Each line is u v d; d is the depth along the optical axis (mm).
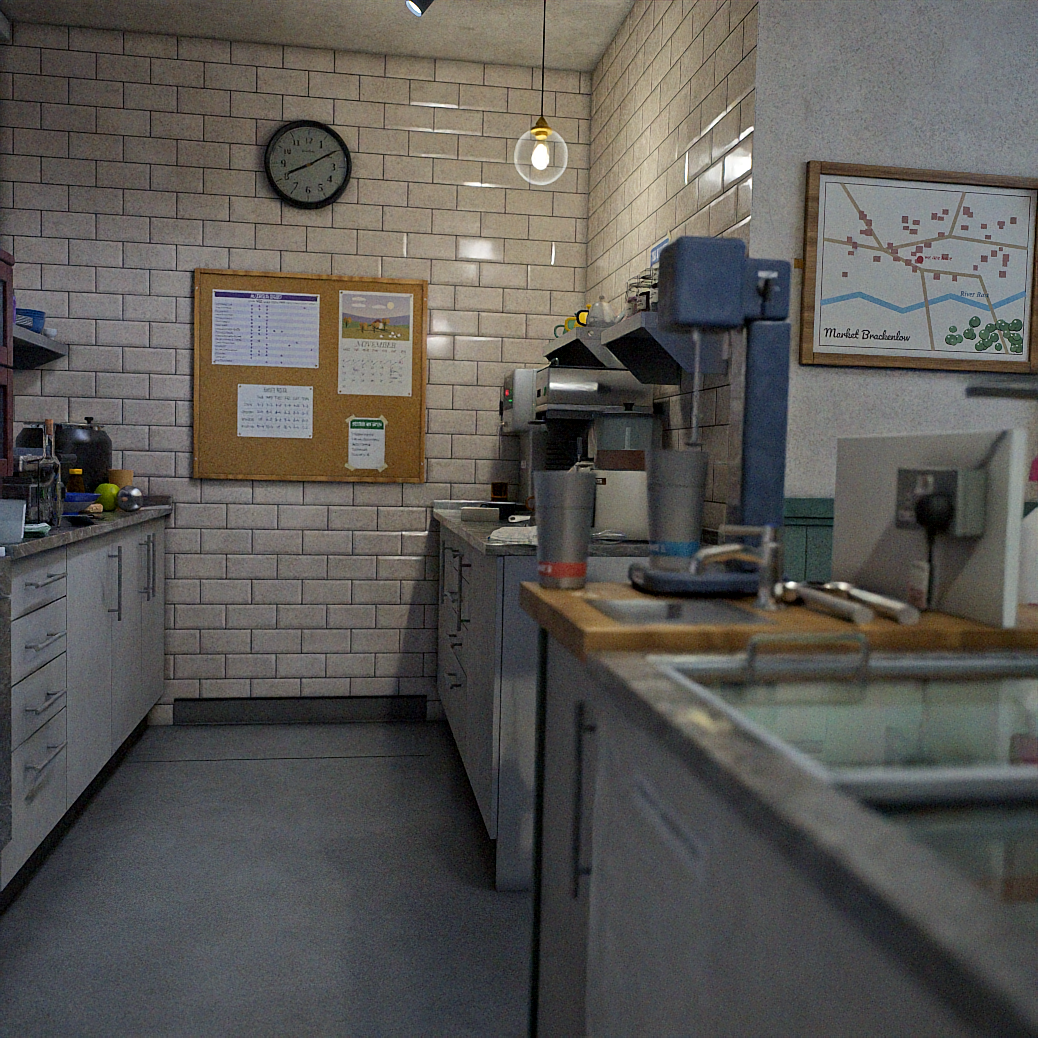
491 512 3407
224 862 2704
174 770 3480
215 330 3987
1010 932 447
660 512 1444
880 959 509
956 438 1296
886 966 503
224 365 4001
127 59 3889
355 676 4171
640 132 3440
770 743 767
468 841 2896
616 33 3781
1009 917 462
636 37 3513
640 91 3445
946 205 2526
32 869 2598
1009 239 2559
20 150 3847
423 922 2381
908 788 690
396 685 4200
